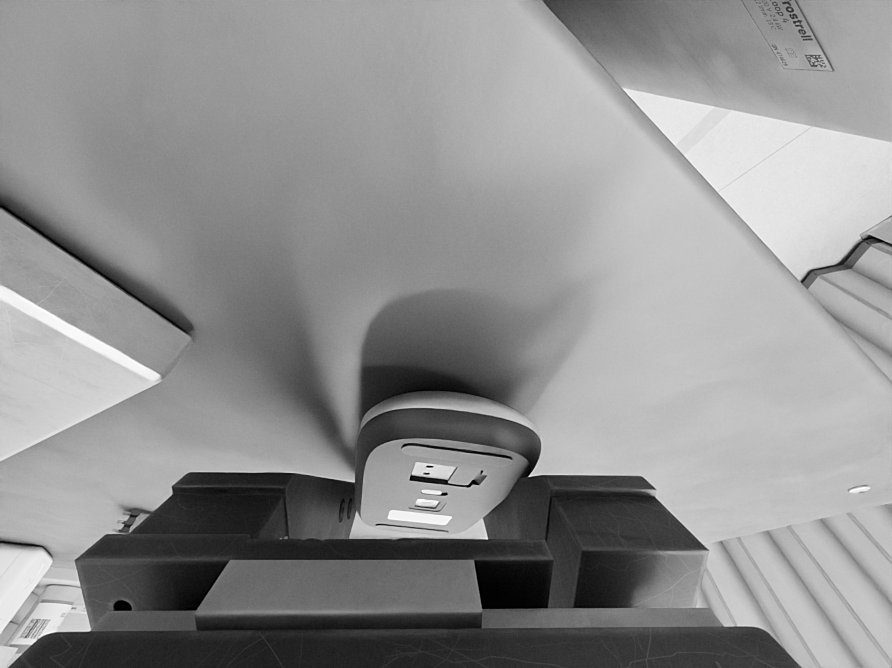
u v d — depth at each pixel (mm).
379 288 81
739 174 970
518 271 77
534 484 81
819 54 202
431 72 51
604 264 76
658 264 76
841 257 1166
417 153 60
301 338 93
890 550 830
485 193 65
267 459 147
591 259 75
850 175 972
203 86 53
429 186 64
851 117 227
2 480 164
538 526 78
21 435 96
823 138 904
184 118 56
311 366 102
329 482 103
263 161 61
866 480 164
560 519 67
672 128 887
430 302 84
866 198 1020
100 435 132
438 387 109
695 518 206
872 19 162
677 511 197
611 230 70
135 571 50
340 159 60
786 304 85
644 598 60
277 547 53
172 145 59
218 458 147
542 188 64
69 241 72
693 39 283
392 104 54
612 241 72
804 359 100
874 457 146
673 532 62
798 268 1199
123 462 149
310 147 59
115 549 51
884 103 198
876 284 1069
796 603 932
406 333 92
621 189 64
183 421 124
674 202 66
